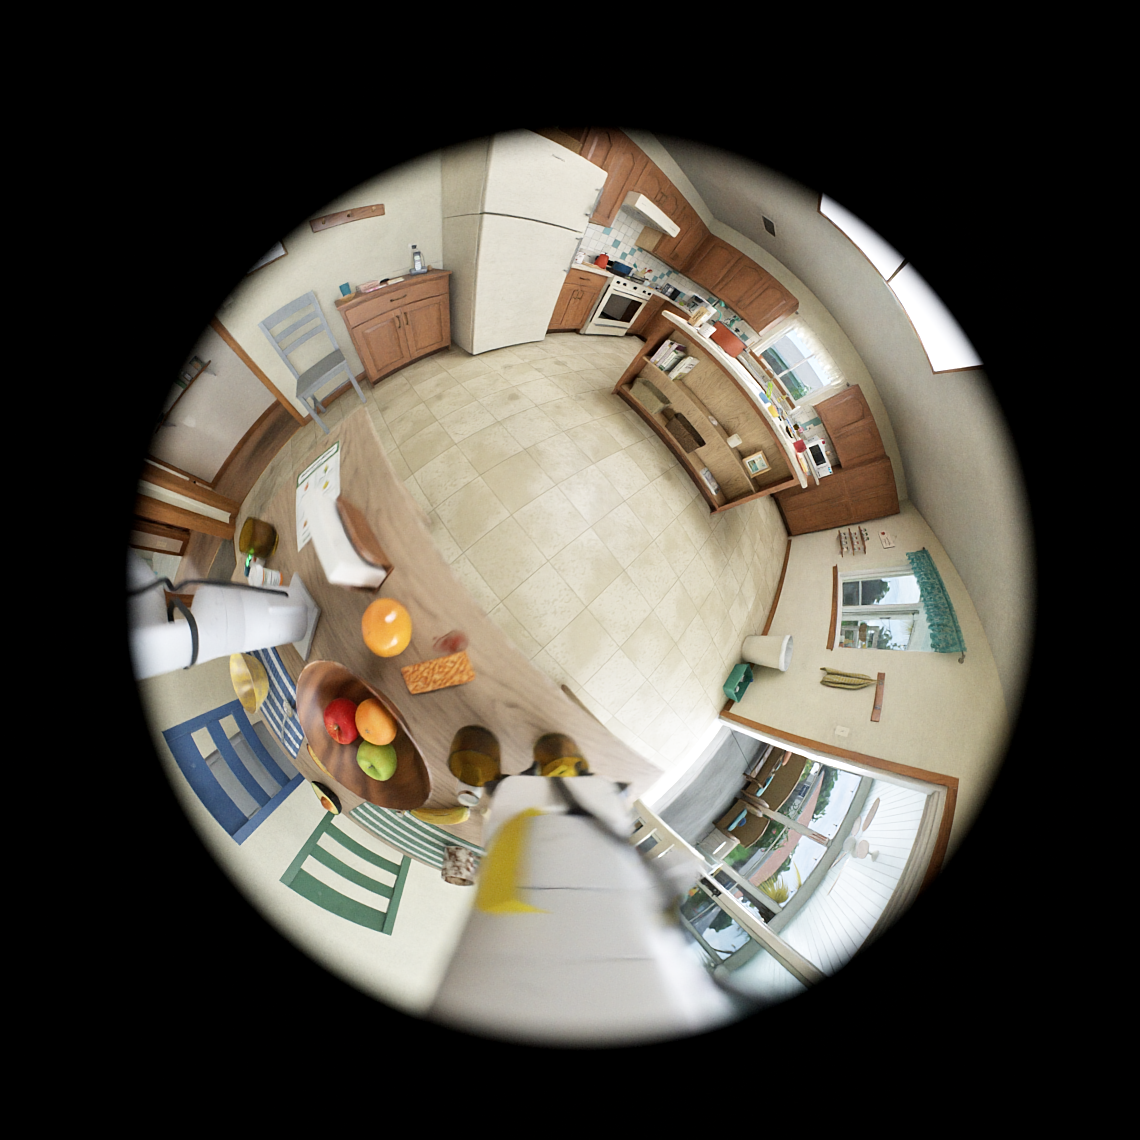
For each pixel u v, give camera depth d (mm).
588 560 1166
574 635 1116
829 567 1397
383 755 166
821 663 962
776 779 1756
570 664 1099
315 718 110
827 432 991
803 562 1863
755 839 1014
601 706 1142
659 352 793
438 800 218
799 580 1776
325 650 177
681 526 1422
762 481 1101
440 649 269
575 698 882
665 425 1303
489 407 1003
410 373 748
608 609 1188
